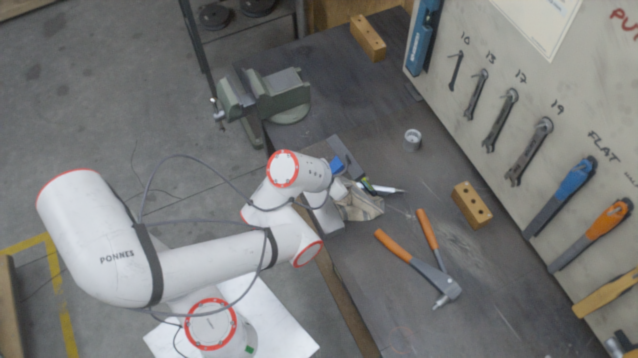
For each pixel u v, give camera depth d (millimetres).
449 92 1266
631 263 871
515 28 927
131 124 2552
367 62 1560
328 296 2063
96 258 652
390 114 1451
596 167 868
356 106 1468
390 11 1684
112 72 2750
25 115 2604
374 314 1147
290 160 972
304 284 2092
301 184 994
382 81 1518
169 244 2196
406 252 1204
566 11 787
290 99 1398
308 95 1420
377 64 1555
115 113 2593
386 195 1307
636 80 712
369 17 1669
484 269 1199
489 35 1013
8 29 2981
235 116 1329
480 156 1247
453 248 1229
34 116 2598
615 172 828
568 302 1150
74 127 2551
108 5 3060
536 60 908
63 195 700
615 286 876
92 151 2468
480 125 1189
